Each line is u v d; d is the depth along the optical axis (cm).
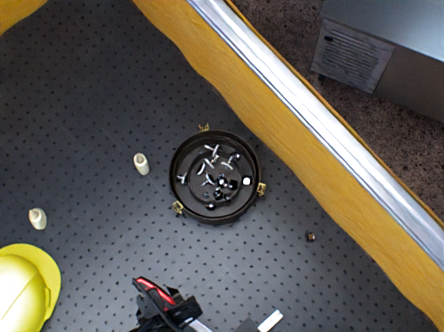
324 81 302.1
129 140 214.1
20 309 189.9
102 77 218.1
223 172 212.1
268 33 306.4
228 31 159.0
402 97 283.5
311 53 304.6
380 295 205.0
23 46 220.1
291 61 303.9
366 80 282.5
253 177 210.8
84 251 207.3
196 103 216.5
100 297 205.4
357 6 250.5
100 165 212.5
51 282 203.8
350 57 271.1
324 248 207.7
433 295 185.5
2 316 187.3
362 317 203.7
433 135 297.4
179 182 211.4
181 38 209.9
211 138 209.9
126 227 208.8
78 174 211.9
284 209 210.0
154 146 213.8
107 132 214.6
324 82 302.0
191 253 207.3
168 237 208.2
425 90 271.2
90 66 218.9
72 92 217.1
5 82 217.7
